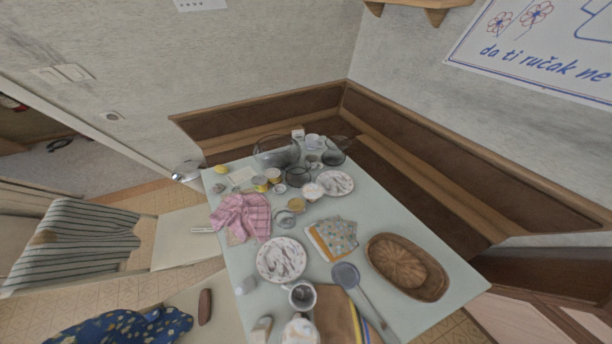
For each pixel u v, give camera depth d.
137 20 0.694
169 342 0.624
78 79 0.774
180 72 0.907
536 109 0.626
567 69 0.529
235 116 1.224
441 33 0.747
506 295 0.673
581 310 0.488
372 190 0.809
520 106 0.656
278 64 1.071
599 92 0.506
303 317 0.456
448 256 0.617
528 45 0.569
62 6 0.600
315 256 0.630
